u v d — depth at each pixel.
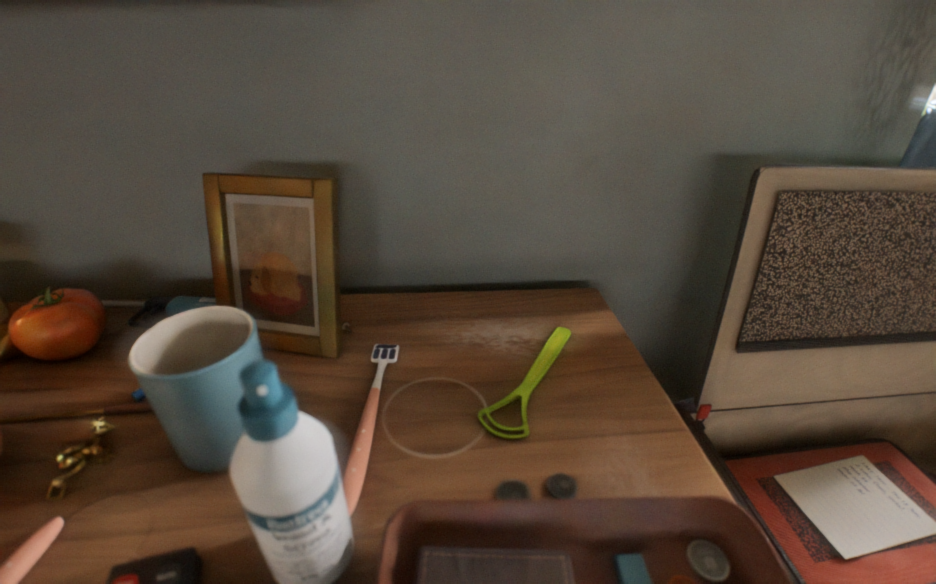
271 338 0.422
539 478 0.308
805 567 0.432
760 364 0.497
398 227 0.521
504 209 0.520
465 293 0.532
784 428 0.579
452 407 0.369
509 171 0.498
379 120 0.460
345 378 0.398
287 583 0.231
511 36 0.430
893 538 0.451
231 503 0.285
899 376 0.523
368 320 0.479
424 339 0.451
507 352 0.434
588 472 0.313
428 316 0.488
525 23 0.425
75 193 0.470
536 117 0.471
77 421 0.341
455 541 0.263
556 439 0.340
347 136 0.466
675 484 0.303
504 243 0.541
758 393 0.516
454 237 0.533
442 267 0.551
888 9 0.438
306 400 0.372
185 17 0.399
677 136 0.491
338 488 0.225
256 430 0.188
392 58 0.432
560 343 0.442
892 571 0.424
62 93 0.420
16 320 0.370
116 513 0.275
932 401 0.584
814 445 0.572
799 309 0.463
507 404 0.373
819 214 0.421
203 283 0.537
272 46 0.418
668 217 0.540
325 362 0.416
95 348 0.425
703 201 0.533
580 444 0.335
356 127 0.462
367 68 0.435
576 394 0.383
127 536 0.262
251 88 0.435
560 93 0.460
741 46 0.448
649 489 0.300
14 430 0.330
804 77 0.467
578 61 0.446
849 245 0.435
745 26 0.438
